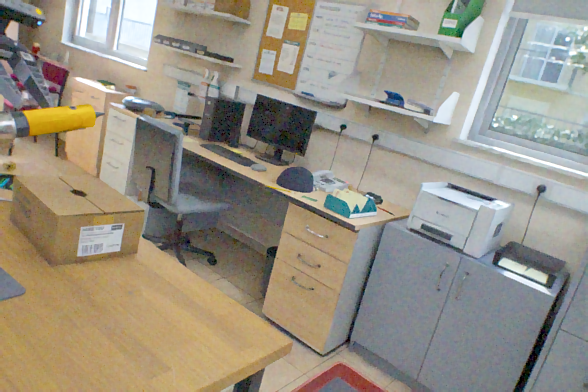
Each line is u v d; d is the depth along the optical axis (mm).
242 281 2926
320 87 3024
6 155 4171
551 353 1741
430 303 2147
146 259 1098
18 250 991
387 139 2721
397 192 2744
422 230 2181
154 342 806
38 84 791
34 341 732
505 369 1961
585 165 2267
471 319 2037
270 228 3379
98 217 1005
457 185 2403
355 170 2910
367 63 2818
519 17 2339
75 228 975
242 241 3555
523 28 2437
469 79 2457
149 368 740
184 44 3573
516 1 2351
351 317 2438
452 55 2492
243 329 913
